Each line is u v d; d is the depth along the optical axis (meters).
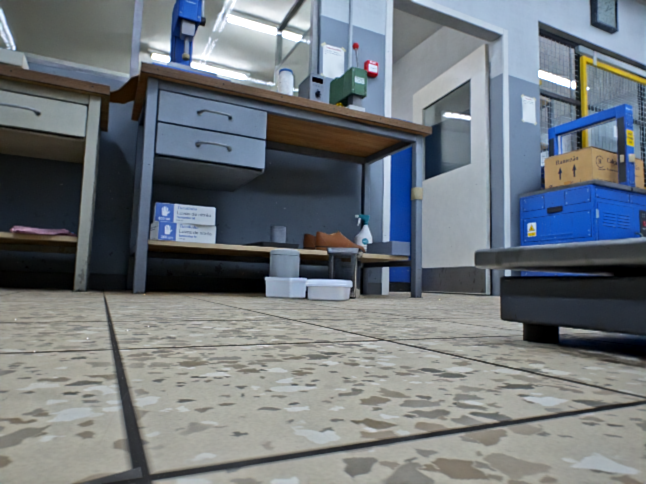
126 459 0.137
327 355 0.349
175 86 1.795
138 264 1.681
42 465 0.131
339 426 0.175
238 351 0.356
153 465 0.133
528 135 3.588
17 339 0.387
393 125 2.209
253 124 1.919
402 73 5.261
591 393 0.245
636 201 3.105
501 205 3.430
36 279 2.037
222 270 2.425
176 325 0.545
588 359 0.367
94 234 2.165
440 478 0.130
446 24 3.416
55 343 0.370
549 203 3.172
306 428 0.171
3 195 2.016
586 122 3.340
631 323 0.376
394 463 0.140
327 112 2.065
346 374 0.277
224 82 1.844
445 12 3.274
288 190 2.632
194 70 1.849
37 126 1.652
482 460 0.145
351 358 0.338
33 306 0.808
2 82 1.622
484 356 0.367
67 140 1.730
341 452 0.148
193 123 1.806
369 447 0.153
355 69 2.417
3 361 0.287
